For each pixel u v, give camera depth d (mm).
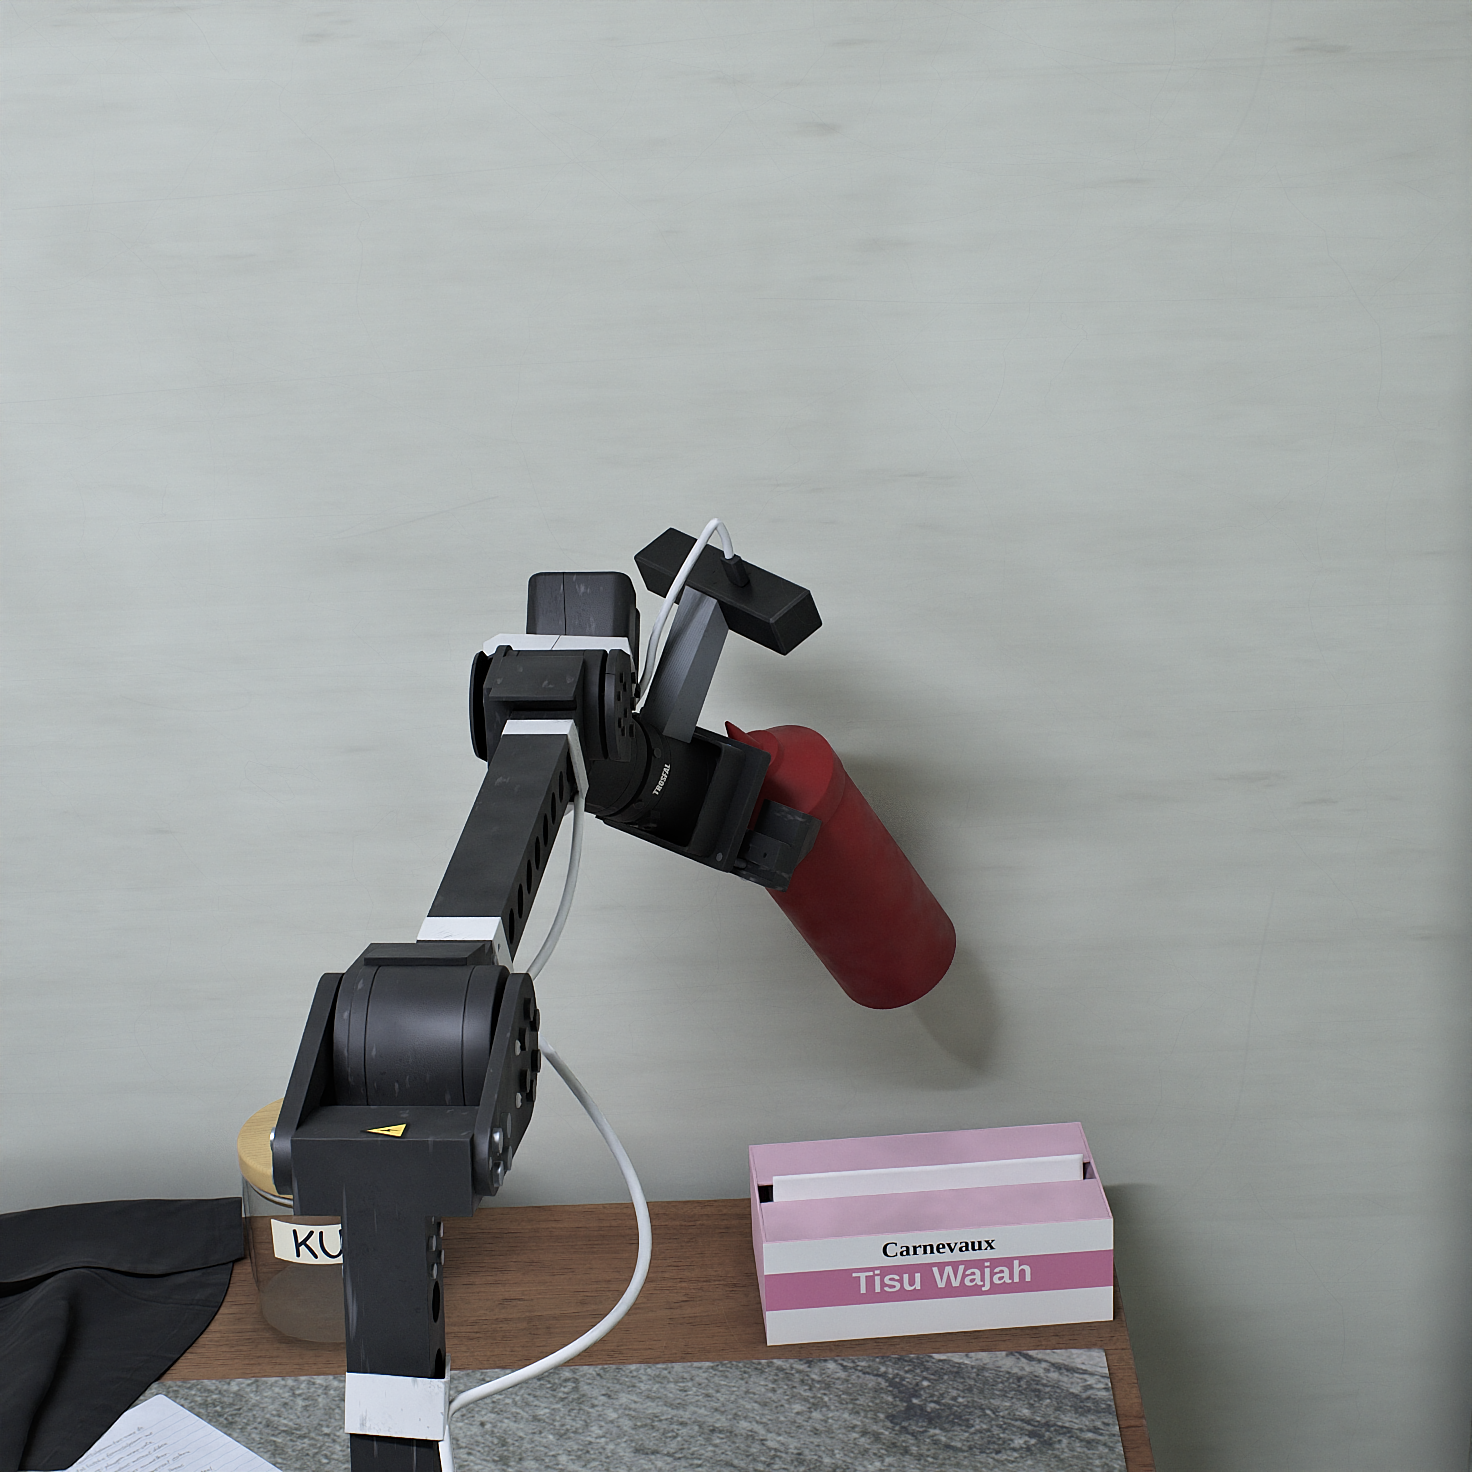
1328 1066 2091
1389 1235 2141
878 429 1923
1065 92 1844
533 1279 2021
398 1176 1230
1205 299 1892
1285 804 2018
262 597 1964
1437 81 1842
